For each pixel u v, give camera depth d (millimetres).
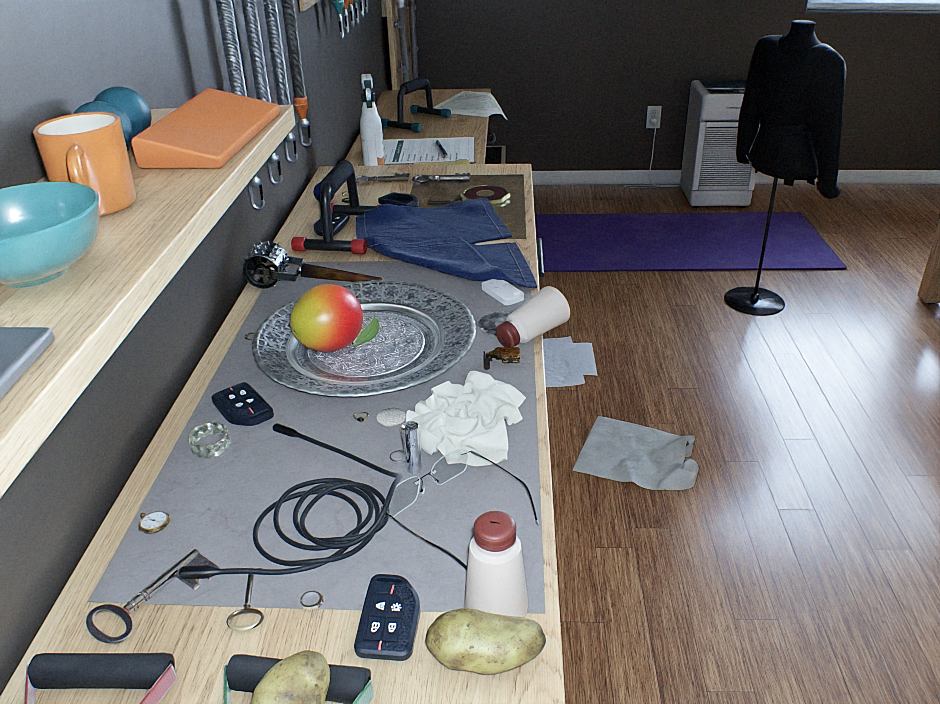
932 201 3901
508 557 707
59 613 766
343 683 664
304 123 1603
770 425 2406
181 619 759
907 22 3703
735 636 1760
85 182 636
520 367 1119
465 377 1101
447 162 2077
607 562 1960
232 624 753
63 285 575
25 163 758
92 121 701
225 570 793
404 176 1770
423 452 965
